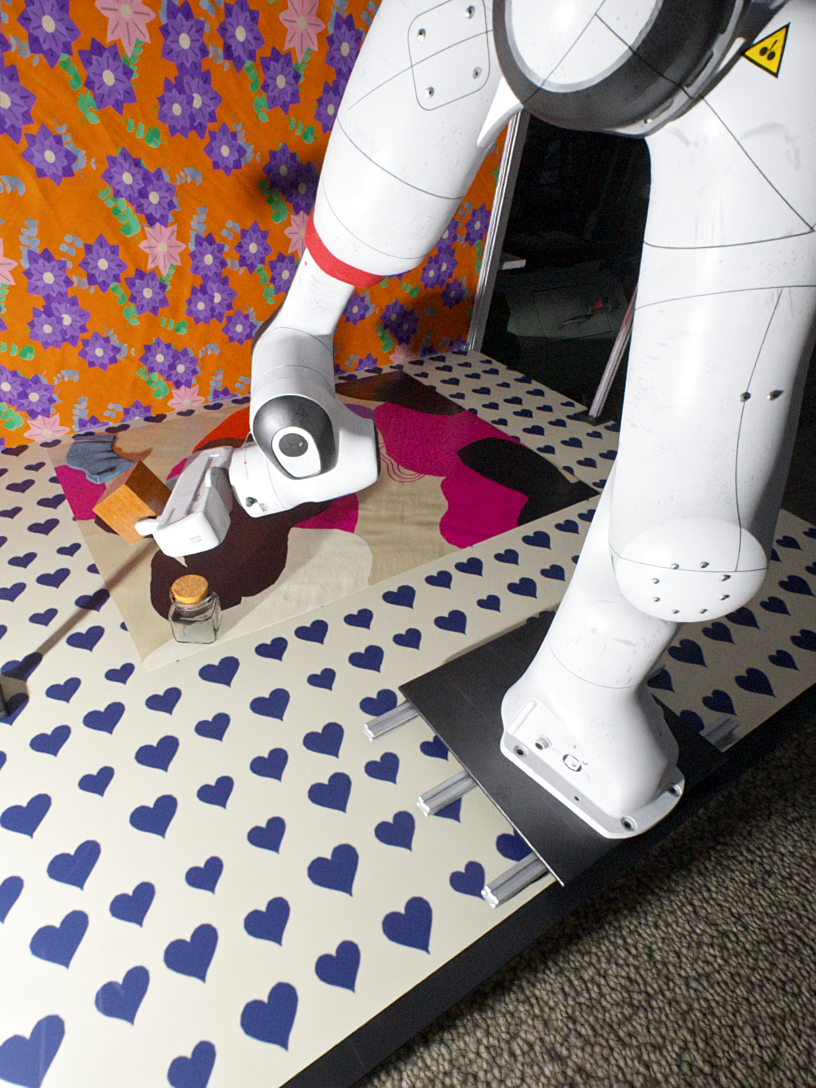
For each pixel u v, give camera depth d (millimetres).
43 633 818
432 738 712
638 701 591
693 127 298
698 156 305
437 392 1443
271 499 680
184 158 1030
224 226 1135
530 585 924
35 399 1157
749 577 371
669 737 605
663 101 281
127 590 886
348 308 1395
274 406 567
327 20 1009
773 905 1442
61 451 1182
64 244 1018
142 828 619
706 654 827
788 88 271
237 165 1080
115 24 875
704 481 370
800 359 348
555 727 616
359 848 611
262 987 516
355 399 1398
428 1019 505
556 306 1962
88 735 700
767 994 1301
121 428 1261
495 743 679
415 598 894
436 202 396
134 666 780
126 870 587
